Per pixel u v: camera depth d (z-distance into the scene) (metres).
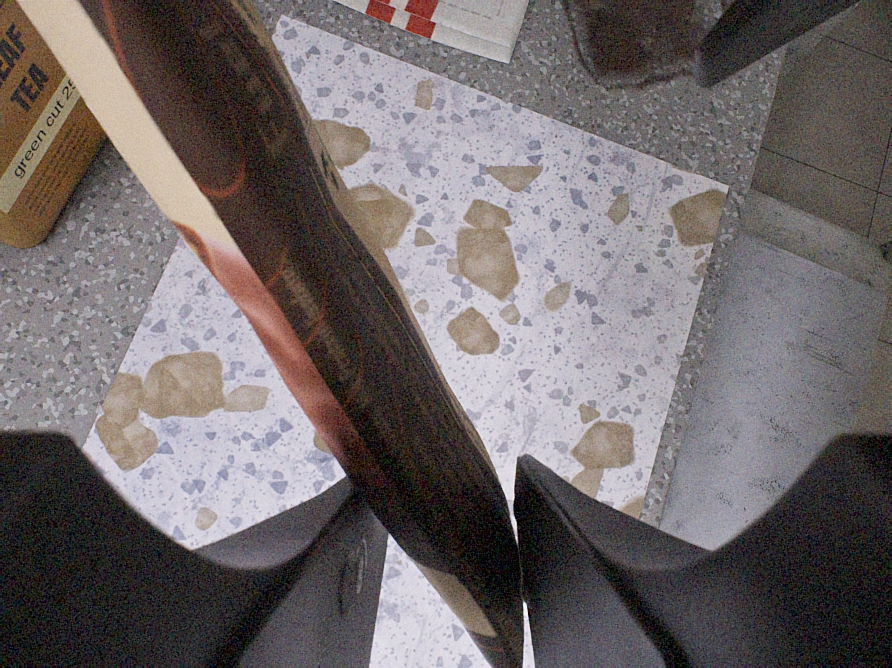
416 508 0.107
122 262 0.305
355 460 0.101
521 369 0.317
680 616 0.052
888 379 1.330
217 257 0.082
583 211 0.335
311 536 0.082
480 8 0.346
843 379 0.969
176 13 0.075
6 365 0.291
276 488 0.294
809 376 0.964
